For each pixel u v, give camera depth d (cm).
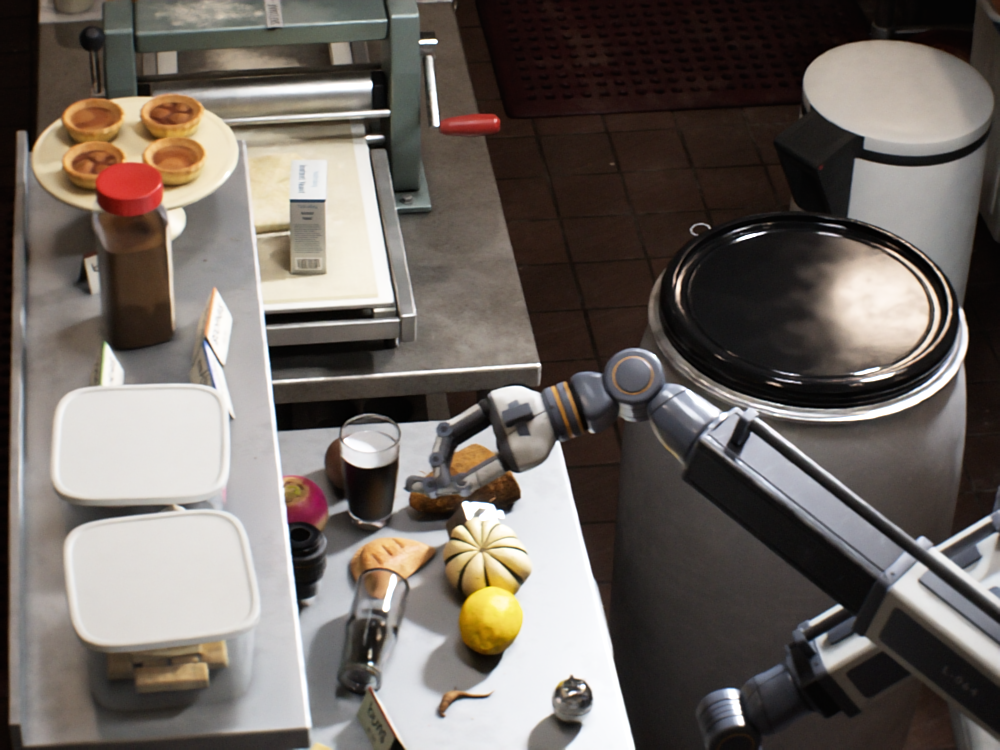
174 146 295.2
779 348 356.4
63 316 287.9
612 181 558.9
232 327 287.7
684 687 381.2
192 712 239.4
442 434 274.9
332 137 386.8
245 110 383.3
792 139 452.5
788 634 368.7
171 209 289.0
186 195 290.6
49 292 291.4
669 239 542.5
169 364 281.8
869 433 352.7
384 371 356.9
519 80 588.1
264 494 265.2
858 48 472.5
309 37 375.6
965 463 487.1
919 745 426.7
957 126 452.9
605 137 572.9
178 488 250.6
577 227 544.5
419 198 389.0
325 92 384.4
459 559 317.3
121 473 251.9
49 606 250.0
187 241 300.5
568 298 524.2
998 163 520.7
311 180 355.1
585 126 576.1
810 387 348.4
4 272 520.9
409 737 301.0
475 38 604.8
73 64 418.3
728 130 577.2
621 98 583.8
